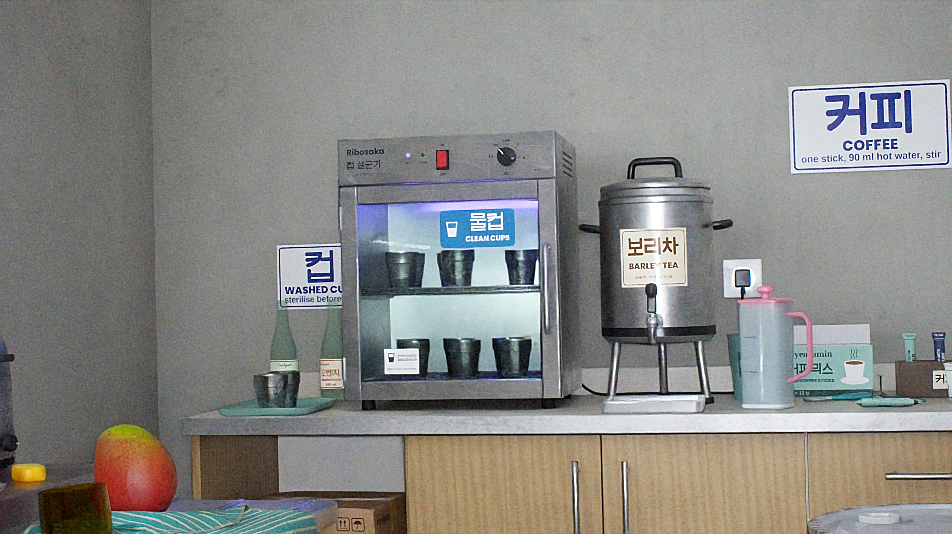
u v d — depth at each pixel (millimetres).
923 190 3184
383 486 3407
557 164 2939
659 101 3302
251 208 3492
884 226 3200
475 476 2837
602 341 3320
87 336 3166
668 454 2763
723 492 2742
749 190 3259
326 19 3462
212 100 3516
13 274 2853
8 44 2856
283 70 3481
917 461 2672
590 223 3329
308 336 3459
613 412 2778
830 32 3229
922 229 3183
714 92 3278
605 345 3319
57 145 3051
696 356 2980
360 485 3418
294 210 3471
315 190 3461
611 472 2785
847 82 3220
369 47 3439
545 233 2911
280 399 2979
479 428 2815
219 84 3513
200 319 3514
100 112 3260
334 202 3451
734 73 3269
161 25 3545
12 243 2853
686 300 2937
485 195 2937
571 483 2799
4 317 2814
